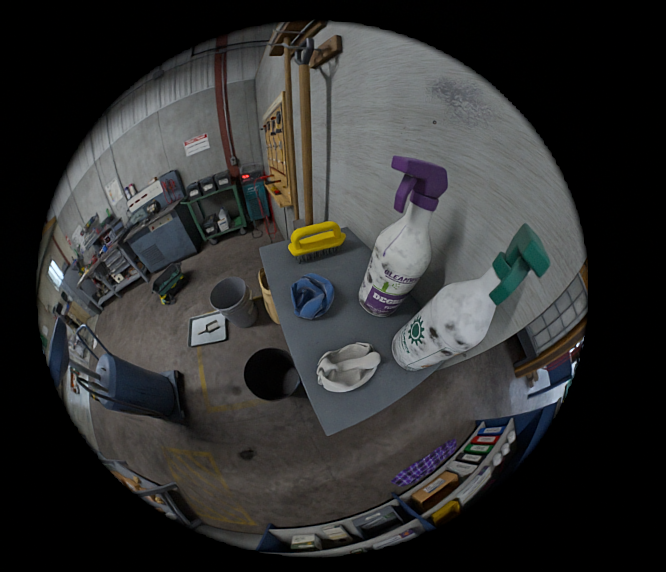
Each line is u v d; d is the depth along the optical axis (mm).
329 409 199
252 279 1586
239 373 1009
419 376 218
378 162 261
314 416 830
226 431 703
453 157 113
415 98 79
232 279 1144
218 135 1130
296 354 259
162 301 1389
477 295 102
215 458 522
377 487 381
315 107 304
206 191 1427
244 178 1639
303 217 928
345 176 395
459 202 148
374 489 371
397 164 106
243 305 1042
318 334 282
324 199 583
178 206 1360
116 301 1385
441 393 807
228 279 1134
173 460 355
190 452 490
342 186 434
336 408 200
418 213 150
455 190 144
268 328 1251
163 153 885
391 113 144
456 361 221
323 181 528
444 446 474
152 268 1609
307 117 279
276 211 1914
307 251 377
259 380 871
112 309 1273
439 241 217
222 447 606
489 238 122
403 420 741
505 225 88
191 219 1762
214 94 556
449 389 809
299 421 806
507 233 89
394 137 183
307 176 457
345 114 237
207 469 422
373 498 301
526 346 520
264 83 471
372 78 91
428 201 131
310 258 408
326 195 554
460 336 115
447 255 210
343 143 320
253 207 1983
